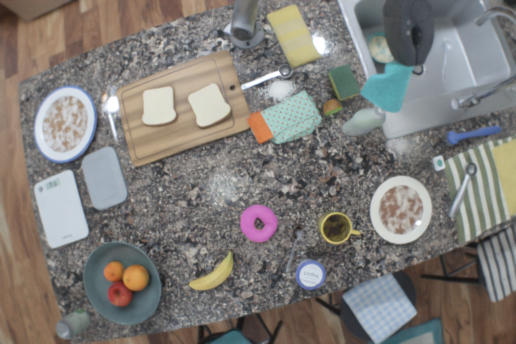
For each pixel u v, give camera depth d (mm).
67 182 883
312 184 896
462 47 1124
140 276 815
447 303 1757
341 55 920
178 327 872
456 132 904
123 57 924
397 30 488
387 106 660
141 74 920
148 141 891
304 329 1756
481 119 906
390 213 884
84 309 875
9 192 1816
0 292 1771
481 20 688
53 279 881
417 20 461
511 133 903
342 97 879
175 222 892
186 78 902
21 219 1804
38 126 894
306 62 913
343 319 1139
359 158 900
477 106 906
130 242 889
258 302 876
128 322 806
